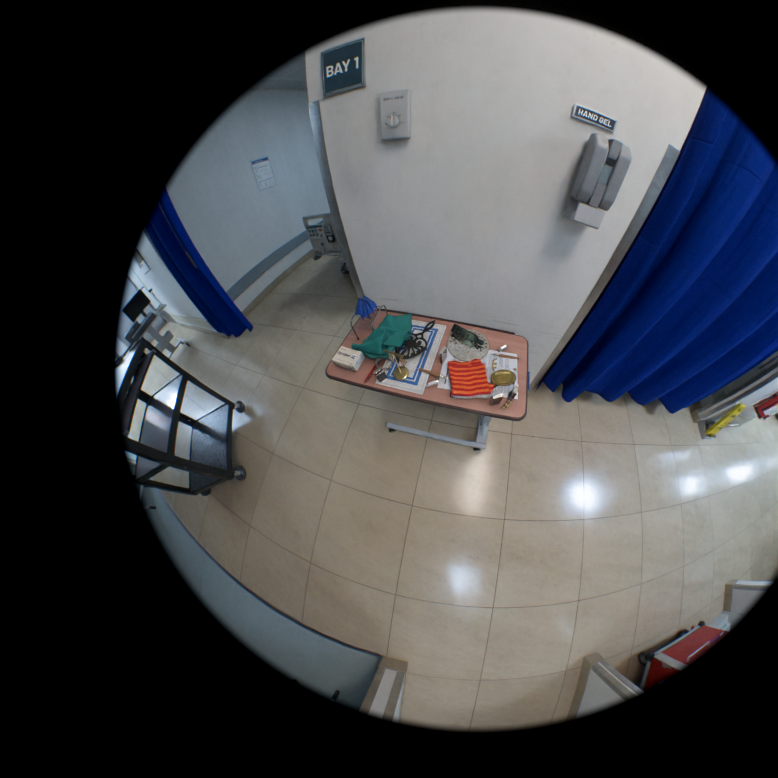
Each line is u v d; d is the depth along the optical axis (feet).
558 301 2.506
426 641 1.835
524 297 2.550
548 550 3.155
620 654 1.423
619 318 2.835
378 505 3.313
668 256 1.747
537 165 1.245
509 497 3.762
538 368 3.870
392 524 3.155
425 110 0.894
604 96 0.602
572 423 4.892
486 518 3.476
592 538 3.297
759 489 3.585
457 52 0.462
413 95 0.770
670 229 1.399
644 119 0.637
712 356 2.640
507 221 1.753
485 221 1.783
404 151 1.204
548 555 3.093
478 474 3.976
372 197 1.579
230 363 4.252
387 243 2.065
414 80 0.654
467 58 0.510
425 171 1.377
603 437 4.745
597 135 0.819
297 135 3.814
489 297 2.635
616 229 1.560
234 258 4.127
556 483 4.004
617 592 2.489
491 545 3.169
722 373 3.011
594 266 1.979
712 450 4.715
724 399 4.186
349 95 0.663
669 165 0.860
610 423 5.004
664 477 4.151
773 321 1.630
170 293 2.475
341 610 1.883
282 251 6.342
